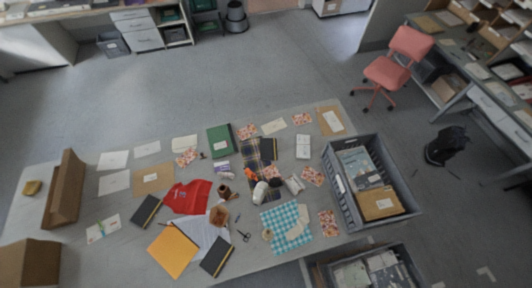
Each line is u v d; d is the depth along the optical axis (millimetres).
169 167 1796
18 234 1556
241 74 3437
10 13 2906
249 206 1629
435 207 2359
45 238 1540
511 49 2201
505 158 2645
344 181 1428
